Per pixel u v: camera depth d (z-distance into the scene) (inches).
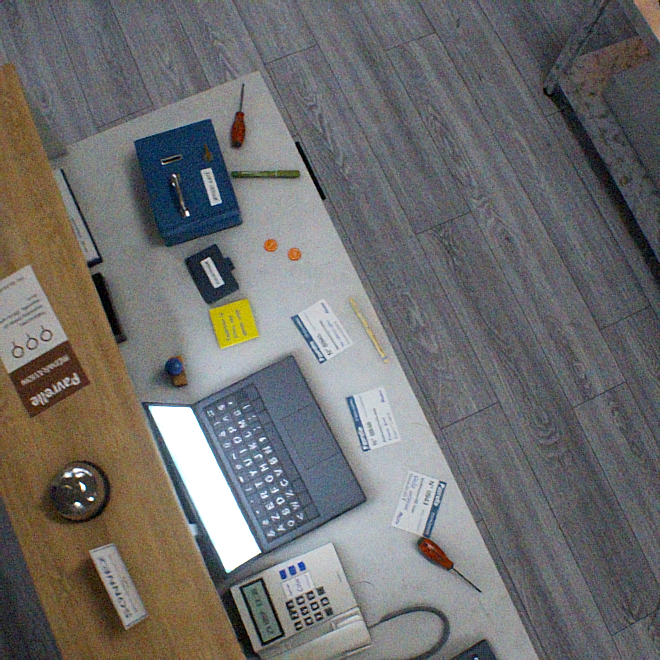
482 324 85.93
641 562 80.19
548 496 81.58
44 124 52.78
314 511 51.38
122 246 56.08
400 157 90.50
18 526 39.37
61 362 41.55
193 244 56.32
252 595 48.66
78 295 42.53
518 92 93.33
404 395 54.22
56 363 41.53
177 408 49.50
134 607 37.64
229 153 58.19
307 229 56.94
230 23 94.17
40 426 40.70
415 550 51.67
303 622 48.91
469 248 88.06
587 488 81.93
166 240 54.84
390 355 54.88
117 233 56.31
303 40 93.93
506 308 86.49
